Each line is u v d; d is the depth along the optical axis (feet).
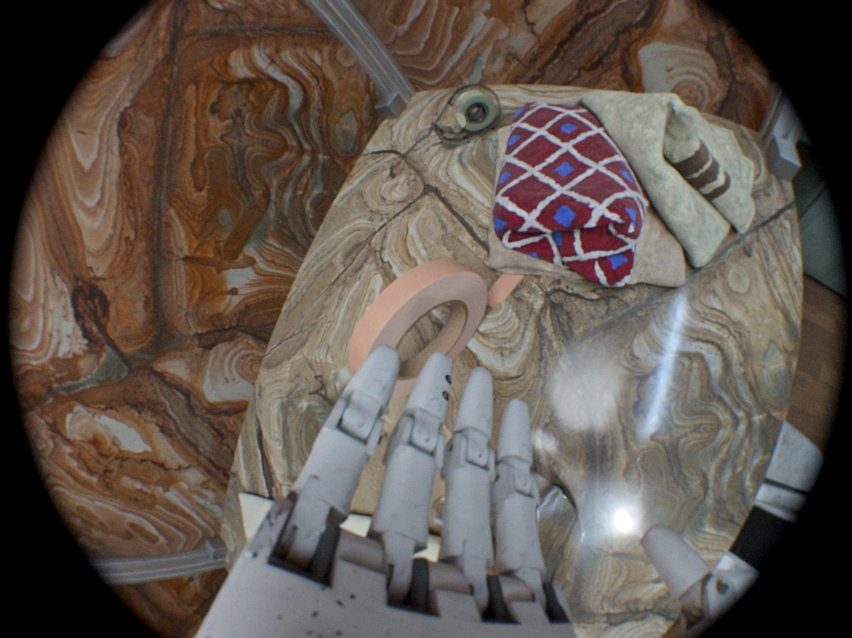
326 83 1.162
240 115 0.913
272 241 1.298
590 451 0.704
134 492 0.832
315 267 1.425
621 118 0.589
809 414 1.307
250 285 1.271
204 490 1.234
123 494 0.771
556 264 0.769
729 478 0.462
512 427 0.346
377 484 0.966
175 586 0.836
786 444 0.924
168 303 0.939
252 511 1.197
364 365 0.294
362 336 0.623
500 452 0.324
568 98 1.028
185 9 0.440
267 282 1.347
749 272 0.565
